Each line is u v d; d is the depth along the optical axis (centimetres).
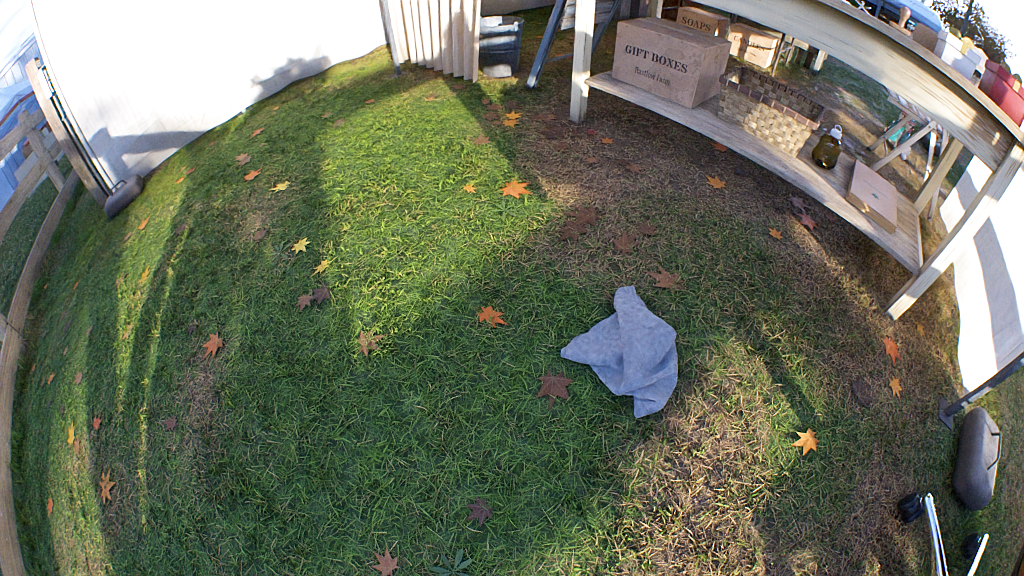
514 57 172.3
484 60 171.9
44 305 85.2
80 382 65.3
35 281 84.4
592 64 192.7
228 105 172.7
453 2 129.3
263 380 73.4
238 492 56.6
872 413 64.4
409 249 100.0
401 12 168.9
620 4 266.4
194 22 121.3
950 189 140.5
